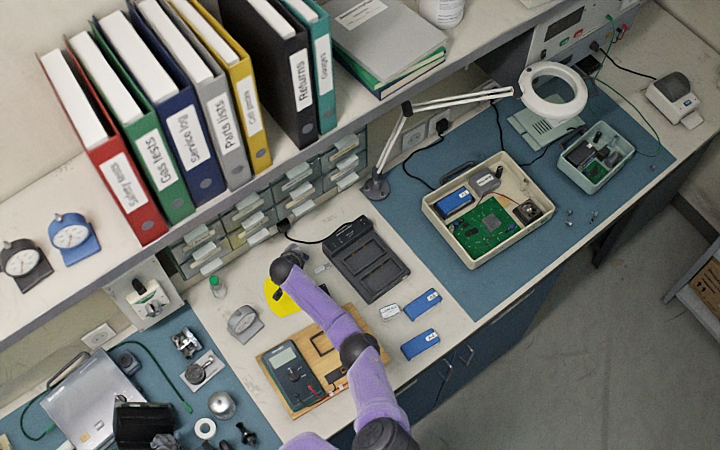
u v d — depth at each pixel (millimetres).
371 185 2003
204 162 1202
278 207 1778
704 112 2145
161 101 1048
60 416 1590
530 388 2592
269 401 1699
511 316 2042
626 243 2902
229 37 1093
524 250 1897
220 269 1891
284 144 1364
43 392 1707
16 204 1309
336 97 1422
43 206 1305
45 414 1676
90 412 1609
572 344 2677
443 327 1791
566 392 2576
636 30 2341
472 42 1497
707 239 2890
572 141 2085
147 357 1760
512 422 2526
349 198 1998
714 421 2476
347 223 1939
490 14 1543
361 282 1815
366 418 1238
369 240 1878
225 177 1268
